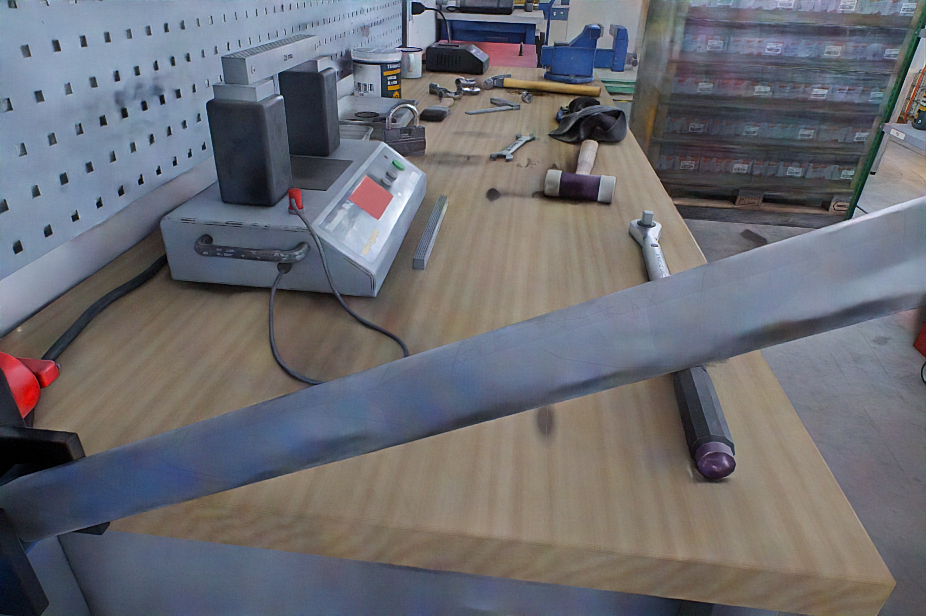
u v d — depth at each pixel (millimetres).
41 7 530
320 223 605
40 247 552
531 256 736
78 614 583
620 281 686
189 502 389
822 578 359
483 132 1271
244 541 402
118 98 641
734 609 427
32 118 530
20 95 515
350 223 643
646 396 502
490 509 392
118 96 641
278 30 1036
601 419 474
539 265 715
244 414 161
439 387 140
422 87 1700
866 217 121
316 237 577
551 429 462
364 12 1565
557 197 929
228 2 856
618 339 128
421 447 439
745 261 124
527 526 381
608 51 1846
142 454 168
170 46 726
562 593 511
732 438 460
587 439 453
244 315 591
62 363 512
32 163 534
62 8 554
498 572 389
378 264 622
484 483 411
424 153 1106
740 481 422
